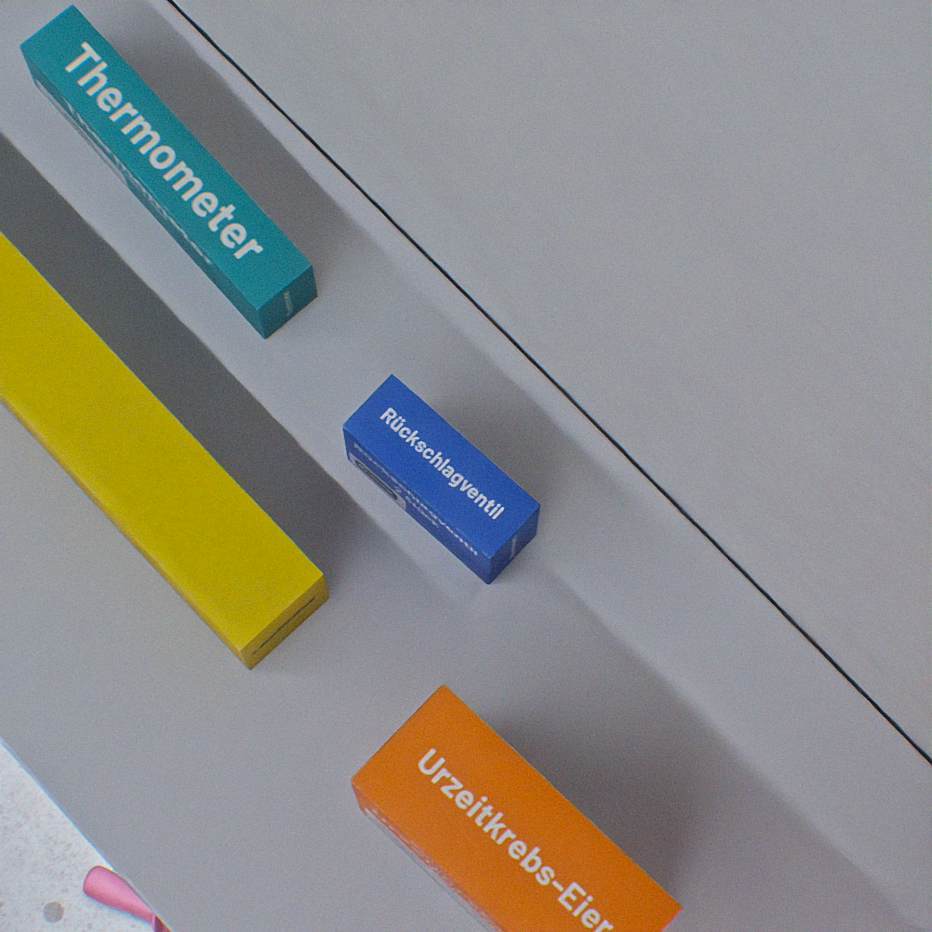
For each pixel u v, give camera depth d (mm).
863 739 926
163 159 948
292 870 912
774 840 915
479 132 804
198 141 950
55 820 1671
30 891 1657
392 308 973
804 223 631
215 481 907
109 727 926
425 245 976
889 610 828
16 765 1681
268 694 930
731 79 599
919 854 914
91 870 1642
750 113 606
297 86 952
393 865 912
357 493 952
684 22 596
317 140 992
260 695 930
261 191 987
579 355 911
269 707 929
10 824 1670
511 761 833
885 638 857
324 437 958
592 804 919
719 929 906
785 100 582
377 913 907
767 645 936
